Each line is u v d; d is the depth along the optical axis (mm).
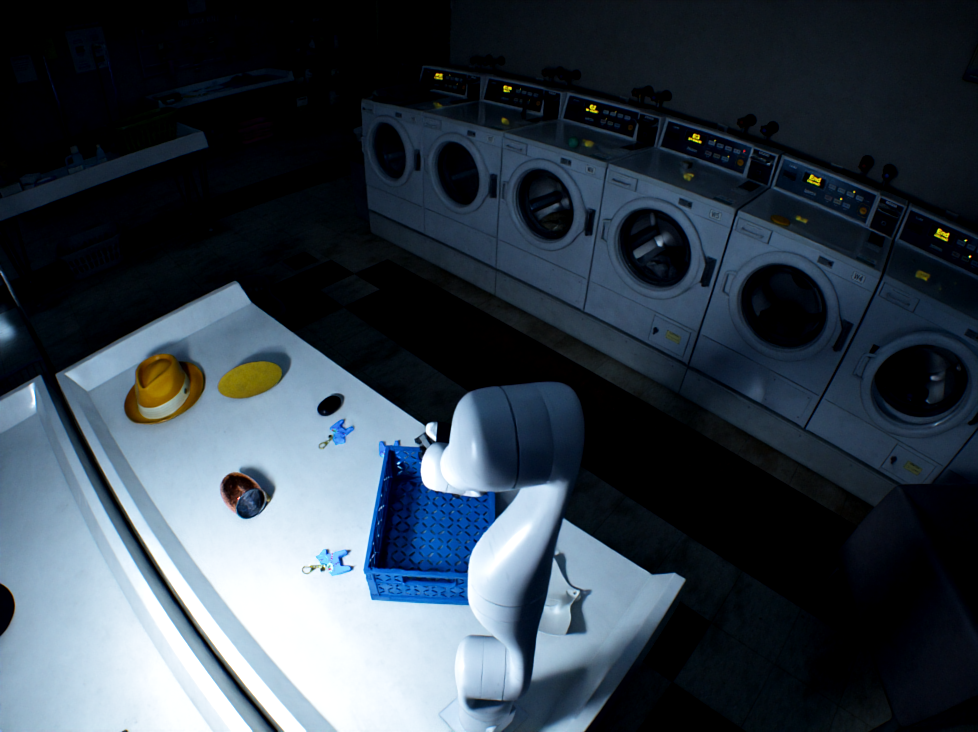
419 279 3671
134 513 1058
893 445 2074
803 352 2186
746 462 2498
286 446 1361
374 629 999
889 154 2250
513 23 3411
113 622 923
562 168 2664
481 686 641
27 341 2954
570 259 2947
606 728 1546
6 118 4263
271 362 1497
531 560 508
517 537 513
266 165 5574
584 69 3253
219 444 1347
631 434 2622
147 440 1332
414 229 3860
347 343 3079
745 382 2526
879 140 2254
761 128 2528
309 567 1094
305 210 4559
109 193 5086
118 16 4613
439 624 1019
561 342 3183
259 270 3709
